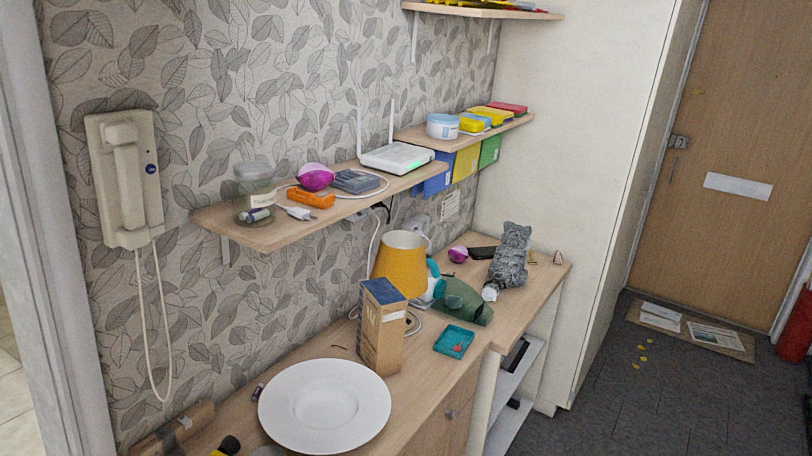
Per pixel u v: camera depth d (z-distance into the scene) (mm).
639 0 1724
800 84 2790
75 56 752
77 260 821
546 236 2151
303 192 1105
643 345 3000
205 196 1020
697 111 3081
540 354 2294
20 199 731
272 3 1027
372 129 1447
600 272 2074
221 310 1146
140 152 846
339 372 1285
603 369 2768
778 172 2959
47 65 725
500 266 1845
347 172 1253
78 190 809
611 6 1773
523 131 2069
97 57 778
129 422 1018
